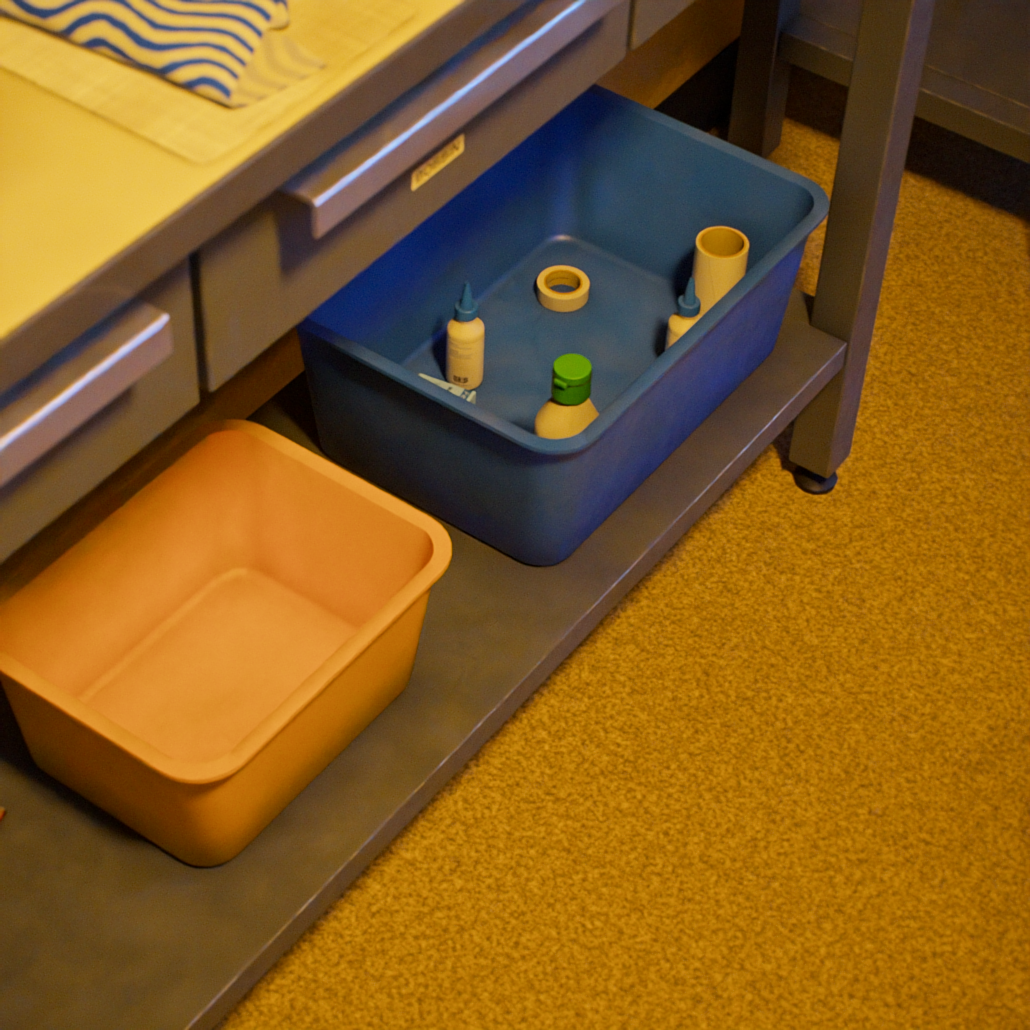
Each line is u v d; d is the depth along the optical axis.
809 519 2.254
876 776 2.037
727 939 1.912
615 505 1.954
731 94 2.690
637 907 1.931
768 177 2.041
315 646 1.843
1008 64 2.449
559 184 2.174
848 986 1.885
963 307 2.484
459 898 1.930
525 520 1.872
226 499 1.850
